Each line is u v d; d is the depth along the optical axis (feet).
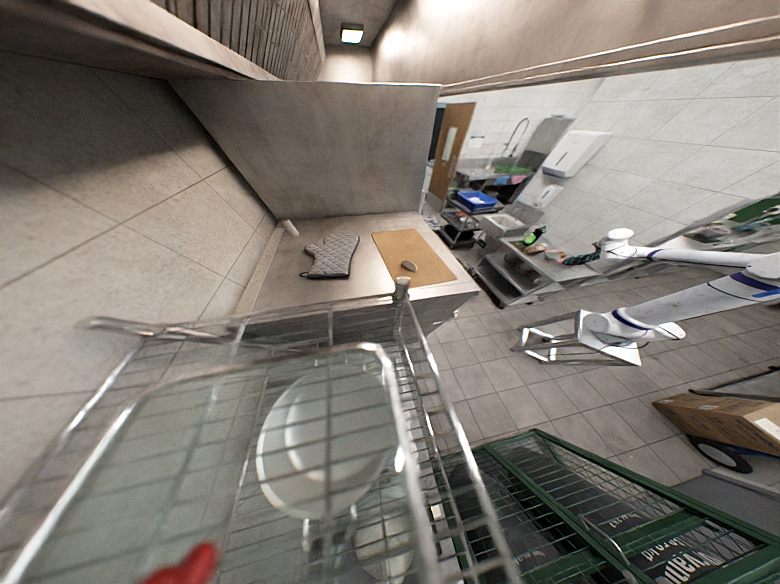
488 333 5.945
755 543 1.583
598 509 2.105
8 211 0.589
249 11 1.387
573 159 4.351
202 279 1.206
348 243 1.824
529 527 2.262
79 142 0.786
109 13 0.519
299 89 1.337
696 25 0.800
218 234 1.430
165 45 0.719
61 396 0.605
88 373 0.669
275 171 1.819
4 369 0.526
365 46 5.748
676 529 1.847
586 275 4.494
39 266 0.621
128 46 0.609
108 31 0.558
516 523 2.282
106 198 0.830
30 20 0.429
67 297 0.662
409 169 2.053
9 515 0.444
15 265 0.579
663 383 4.866
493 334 5.919
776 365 5.146
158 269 0.968
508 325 6.169
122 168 0.916
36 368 0.574
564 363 4.468
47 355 0.597
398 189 2.265
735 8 0.720
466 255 9.148
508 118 9.991
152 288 0.923
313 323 1.473
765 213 5.919
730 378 4.961
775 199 5.826
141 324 0.759
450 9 2.165
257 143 1.586
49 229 0.658
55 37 0.530
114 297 0.781
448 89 2.319
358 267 1.665
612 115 3.832
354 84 1.365
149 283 0.915
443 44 2.425
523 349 5.014
